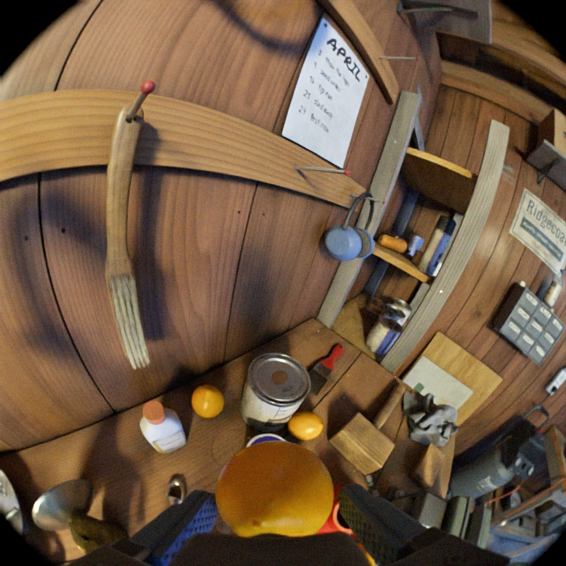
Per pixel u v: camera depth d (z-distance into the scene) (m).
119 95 0.070
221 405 0.311
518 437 0.476
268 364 0.345
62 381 0.146
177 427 0.220
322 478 0.065
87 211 0.121
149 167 0.149
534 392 0.562
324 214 0.447
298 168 0.270
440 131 0.716
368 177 0.511
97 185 0.116
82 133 0.068
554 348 0.475
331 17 0.112
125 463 0.182
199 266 0.273
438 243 0.516
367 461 0.278
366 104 0.315
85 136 0.071
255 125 0.188
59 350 0.137
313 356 0.564
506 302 0.701
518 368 0.670
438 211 0.892
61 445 0.127
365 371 0.563
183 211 0.210
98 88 0.056
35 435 0.091
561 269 0.382
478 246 0.786
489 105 0.424
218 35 0.085
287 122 0.226
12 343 0.073
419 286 1.066
